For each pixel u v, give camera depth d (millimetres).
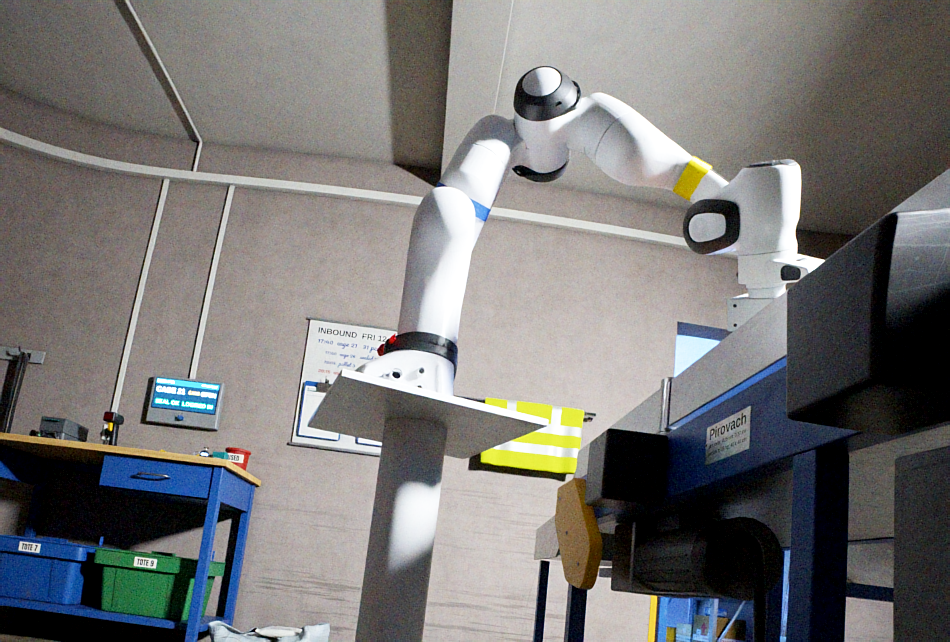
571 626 1387
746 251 890
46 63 2999
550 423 3054
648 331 3244
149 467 2490
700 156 2929
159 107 3048
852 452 574
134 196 3193
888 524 932
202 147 3251
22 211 3147
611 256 3290
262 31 2550
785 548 1387
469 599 3009
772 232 855
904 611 448
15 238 3127
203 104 2980
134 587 2531
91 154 3210
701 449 820
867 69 2536
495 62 2389
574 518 1341
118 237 3158
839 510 559
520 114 1007
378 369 928
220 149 3255
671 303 3273
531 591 3030
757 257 878
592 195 3333
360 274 3199
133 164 3174
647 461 929
